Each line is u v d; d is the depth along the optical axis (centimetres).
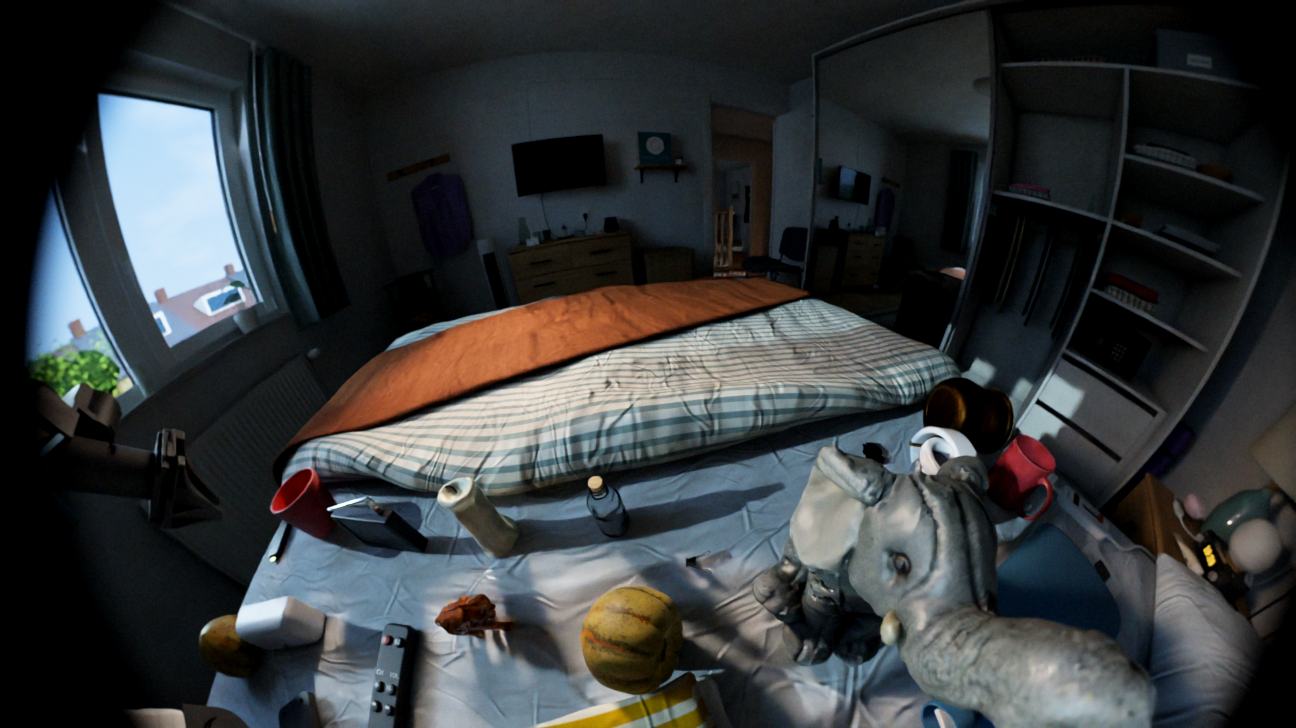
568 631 19.3
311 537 17.9
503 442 33.7
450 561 23.5
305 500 17.0
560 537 28.7
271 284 47.4
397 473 25.9
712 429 34.4
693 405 34.8
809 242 186.3
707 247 263.2
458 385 45.7
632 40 125.7
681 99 179.0
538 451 32.6
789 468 37.3
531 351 57.0
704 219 246.8
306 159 43.5
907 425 41.9
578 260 185.1
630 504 33.3
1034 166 58.6
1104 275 37.7
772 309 77.2
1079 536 13.0
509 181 168.2
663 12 95.9
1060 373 57.0
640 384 45.5
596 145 168.7
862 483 14.3
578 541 28.5
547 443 33.0
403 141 111.1
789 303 80.7
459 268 183.7
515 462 31.7
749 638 18.9
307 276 62.2
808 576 18.4
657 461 35.2
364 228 113.1
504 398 43.6
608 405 35.6
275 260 42.5
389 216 134.3
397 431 33.7
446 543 25.4
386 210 130.7
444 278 181.3
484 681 13.0
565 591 23.0
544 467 31.9
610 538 29.1
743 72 177.0
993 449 28.9
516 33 89.0
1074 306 55.7
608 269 197.3
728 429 34.6
